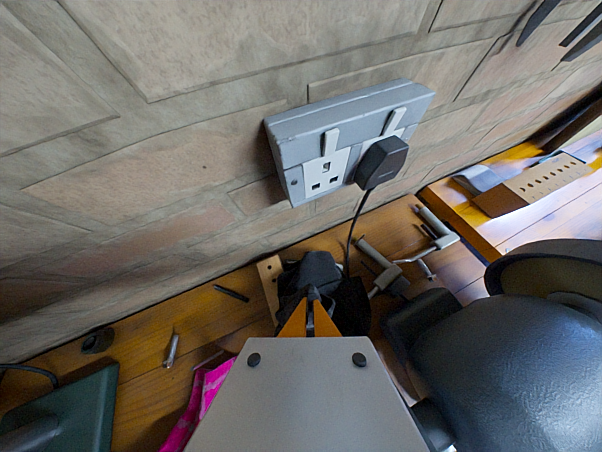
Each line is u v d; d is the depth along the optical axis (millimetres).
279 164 128
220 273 354
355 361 61
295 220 290
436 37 121
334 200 288
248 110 111
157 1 62
